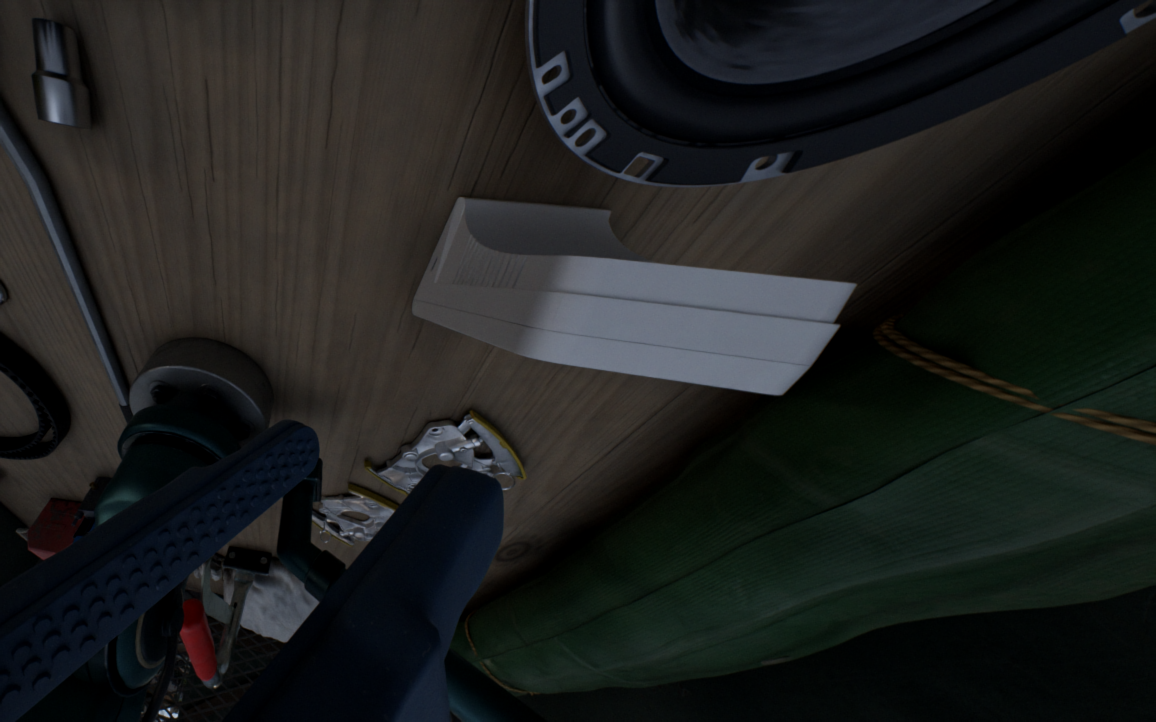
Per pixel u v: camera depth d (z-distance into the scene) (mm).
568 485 328
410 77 164
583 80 109
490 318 139
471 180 186
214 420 262
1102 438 123
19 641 56
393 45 158
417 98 168
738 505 212
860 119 102
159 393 290
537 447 304
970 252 160
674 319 100
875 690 252
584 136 164
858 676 260
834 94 99
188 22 169
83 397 419
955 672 223
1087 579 144
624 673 334
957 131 138
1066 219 126
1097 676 185
